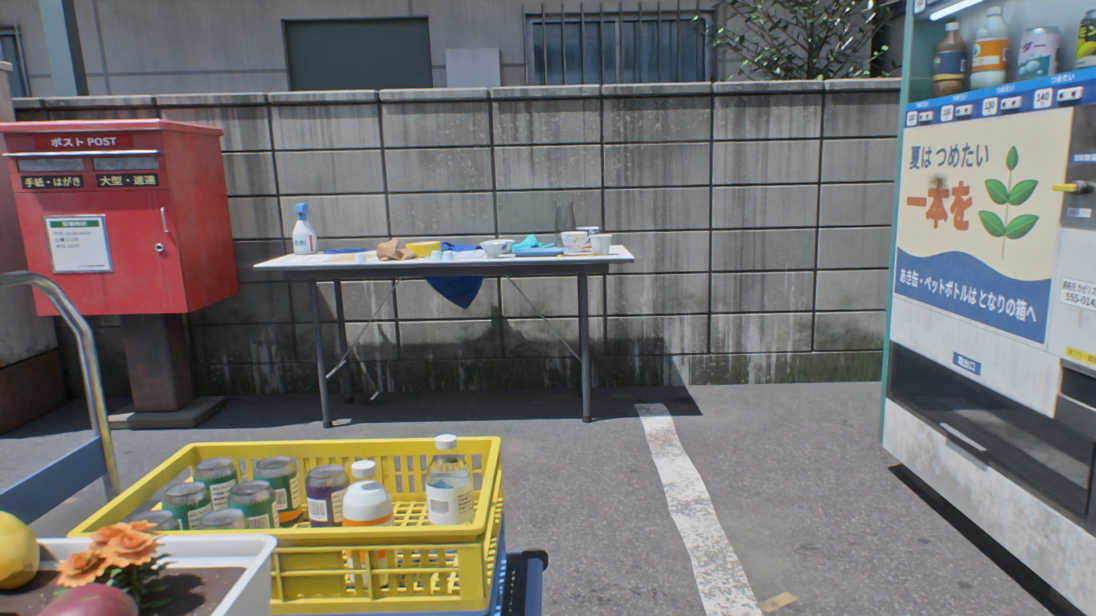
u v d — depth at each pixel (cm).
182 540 85.4
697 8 467.5
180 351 291.1
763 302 315.1
